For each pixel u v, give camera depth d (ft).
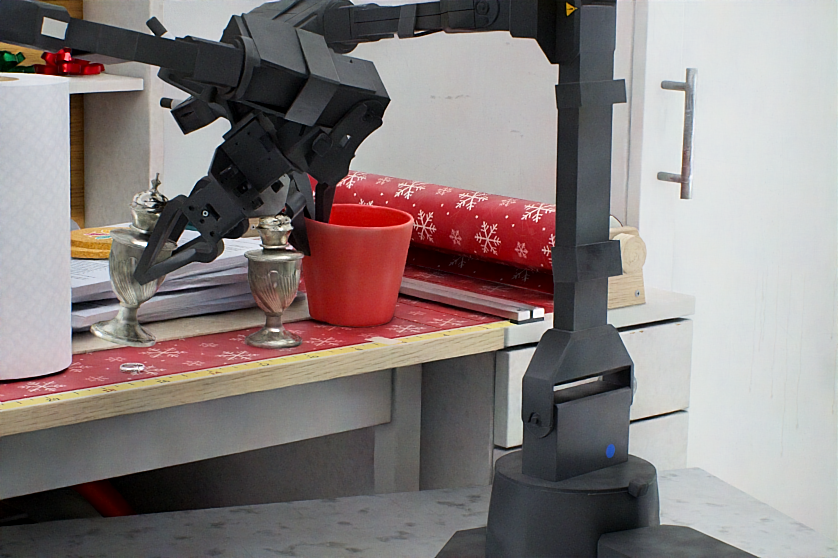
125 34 4.520
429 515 5.585
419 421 6.280
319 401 6.021
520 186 7.457
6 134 5.153
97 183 7.578
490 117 7.535
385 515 5.576
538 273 6.774
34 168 5.210
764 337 7.651
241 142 4.930
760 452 7.743
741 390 7.607
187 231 6.693
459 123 7.663
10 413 5.000
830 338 7.932
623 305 6.471
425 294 6.459
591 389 5.094
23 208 5.208
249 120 4.924
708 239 7.345
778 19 7.421
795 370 7.812
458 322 6.176
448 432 6.383
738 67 7.311
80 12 7.522
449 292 6.467
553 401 4.920
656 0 6.936
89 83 7.133
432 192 6.945
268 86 4.748
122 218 7.479
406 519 5.544
